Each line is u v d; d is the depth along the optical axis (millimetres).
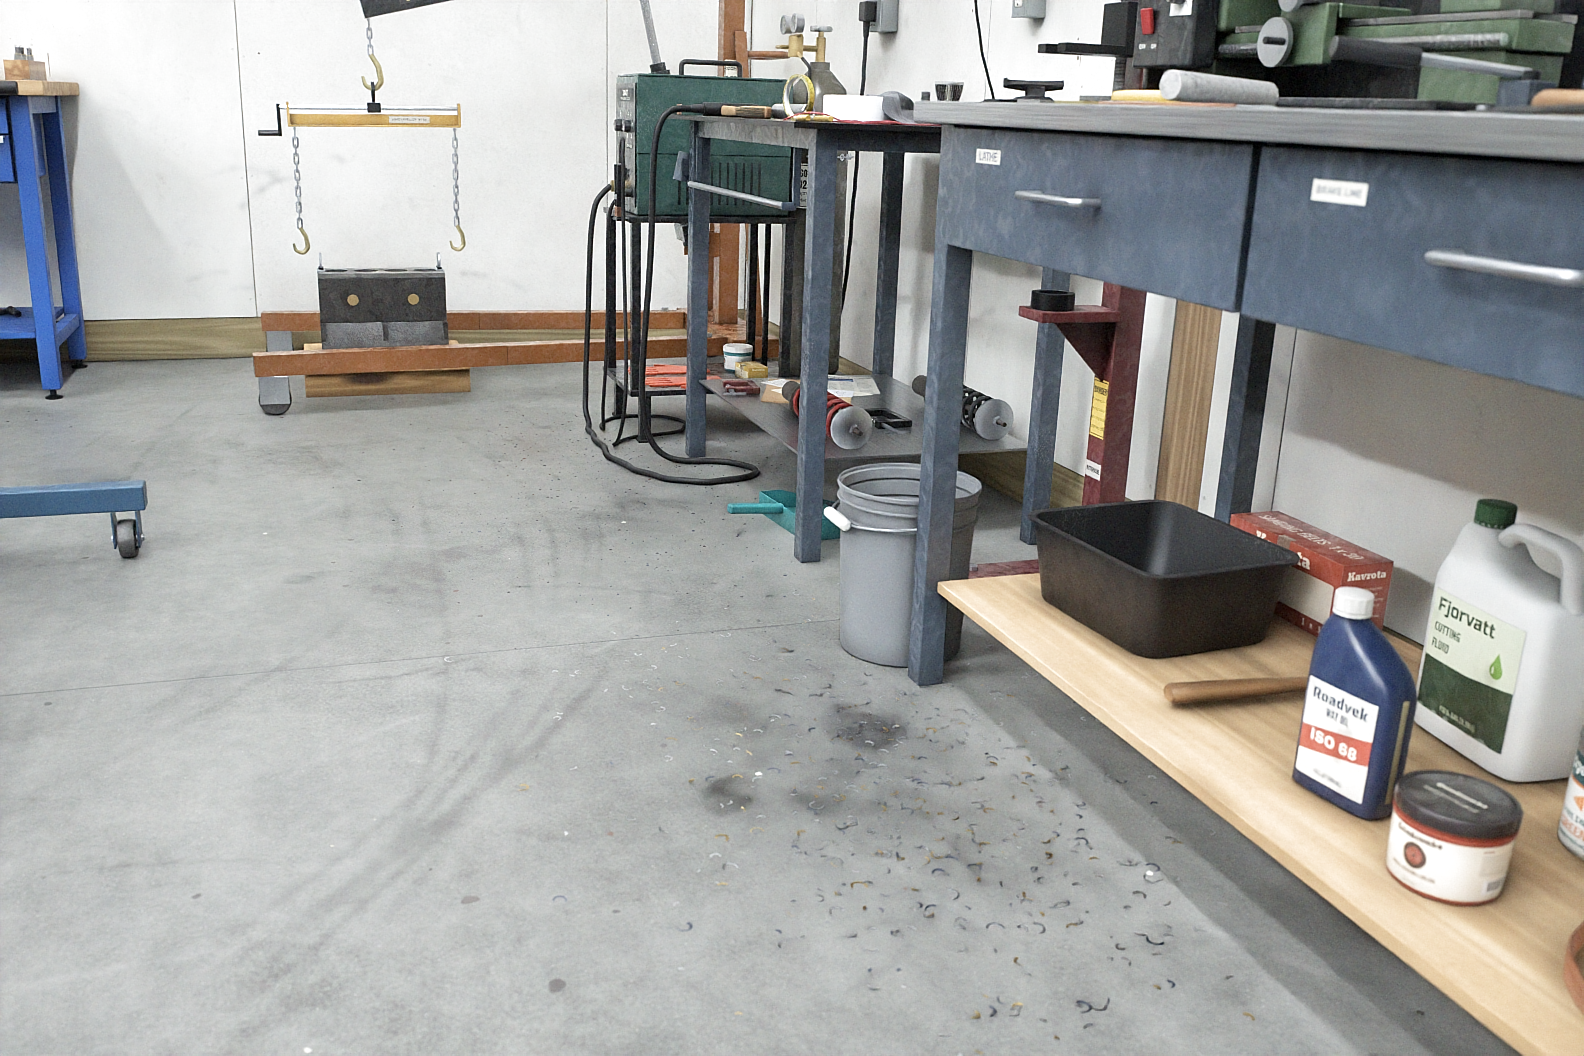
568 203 4880
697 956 1471
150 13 4278
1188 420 2578
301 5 4415
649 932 1511
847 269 3949
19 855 1606
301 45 4449
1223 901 1610
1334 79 1881
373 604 2453
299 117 4036
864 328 4081
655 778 1858
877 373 3665
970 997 1419
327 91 4515
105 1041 1297
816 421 2683
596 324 4788
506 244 4850
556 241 4905
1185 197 1416
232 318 4622
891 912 1566
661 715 2051
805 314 2638
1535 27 1440
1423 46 1533
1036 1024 1379
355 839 1675
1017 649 1903
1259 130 1256
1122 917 1571
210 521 2888
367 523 2914
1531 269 967
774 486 3315
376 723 1988
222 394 4099
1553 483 1805
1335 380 2191
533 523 2957
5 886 1542
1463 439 1948
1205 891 1630
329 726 1973
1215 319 2479
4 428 3605
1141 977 1461
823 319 2627
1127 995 1430
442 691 2105
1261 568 1851
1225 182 1352
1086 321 2460
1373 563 1918
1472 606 1570
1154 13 1952
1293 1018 1400
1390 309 1153
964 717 2082
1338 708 1451
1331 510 2220
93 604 2400
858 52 3987
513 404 4101
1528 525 1545
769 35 4734
